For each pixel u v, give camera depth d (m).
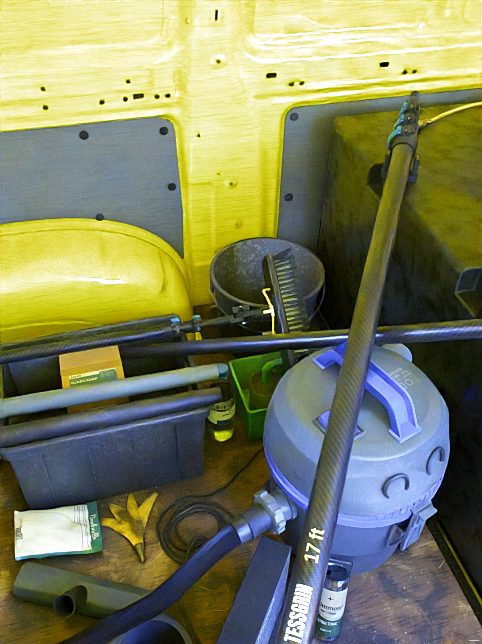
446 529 1.295
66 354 1.417
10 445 1.170
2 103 1.383
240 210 1.708
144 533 1.316
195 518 1.343
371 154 1.390
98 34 1.368
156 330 1.377
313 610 0.776
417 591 1.234
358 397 0.948
